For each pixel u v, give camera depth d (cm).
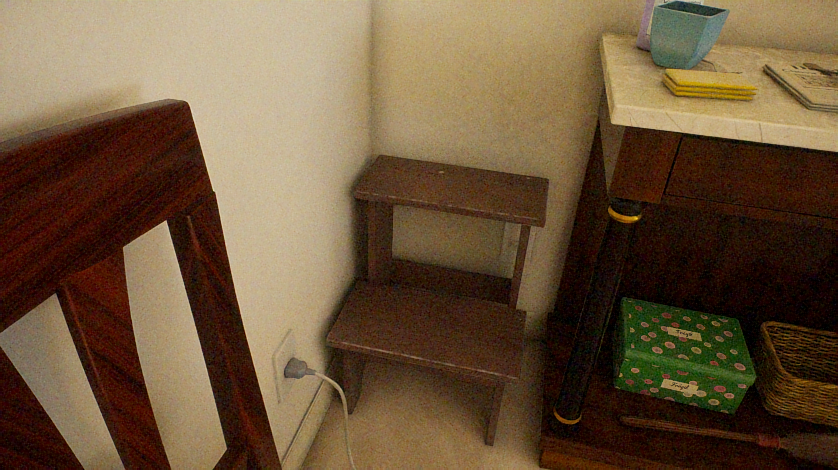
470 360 112.2
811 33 102.3
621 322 128.7
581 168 125.9
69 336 49.6
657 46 87.9
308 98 92.8
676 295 133.3
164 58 56.0
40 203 37.0
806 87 80.1
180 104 47.0
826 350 127.6
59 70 44.0
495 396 116.3
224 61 66.6
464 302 127.3
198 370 72.4
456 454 122.7
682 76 78.4
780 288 126.2
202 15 60.9
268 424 58.3
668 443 113.8
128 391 41.8
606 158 91.6
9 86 40.1
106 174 41.4
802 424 119.5
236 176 73.8
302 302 105.8
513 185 122.4
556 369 129.6
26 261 36.2
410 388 137.7
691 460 110.7
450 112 126.1
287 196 91.0
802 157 74.5
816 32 102.0
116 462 59.0
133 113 43.4
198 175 49.0
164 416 66.4
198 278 48.6
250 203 78.9
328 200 110.8
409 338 116.6
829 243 118.3
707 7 87.9
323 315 119.6
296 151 91.6
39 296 37.0
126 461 41.5
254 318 86.3
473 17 114.3
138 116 43.6
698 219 122.1
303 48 87.7
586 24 110.1
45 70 42.8
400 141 132.7
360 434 125.9
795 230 118.5
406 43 120.2
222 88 67.1
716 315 129.9
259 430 56.5
